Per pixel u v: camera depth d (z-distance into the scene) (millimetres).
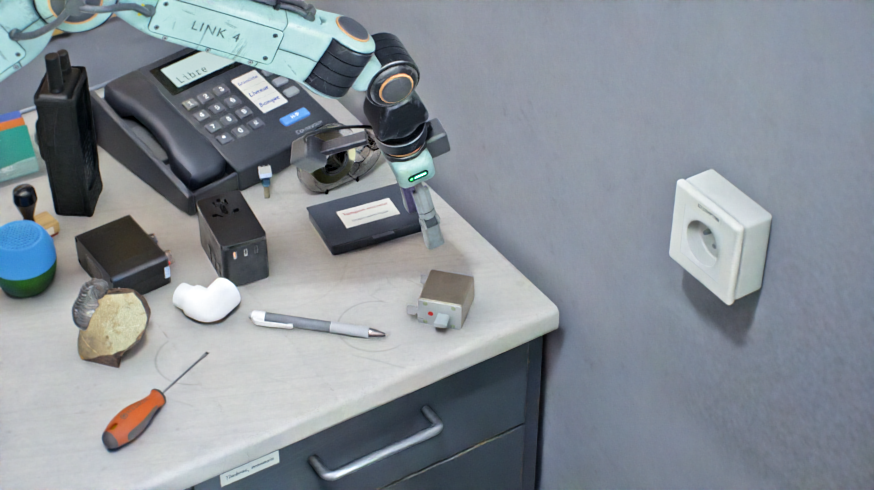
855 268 1267
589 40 1484
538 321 1649
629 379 1623
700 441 1547
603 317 1627
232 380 1573
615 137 1501
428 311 1628
